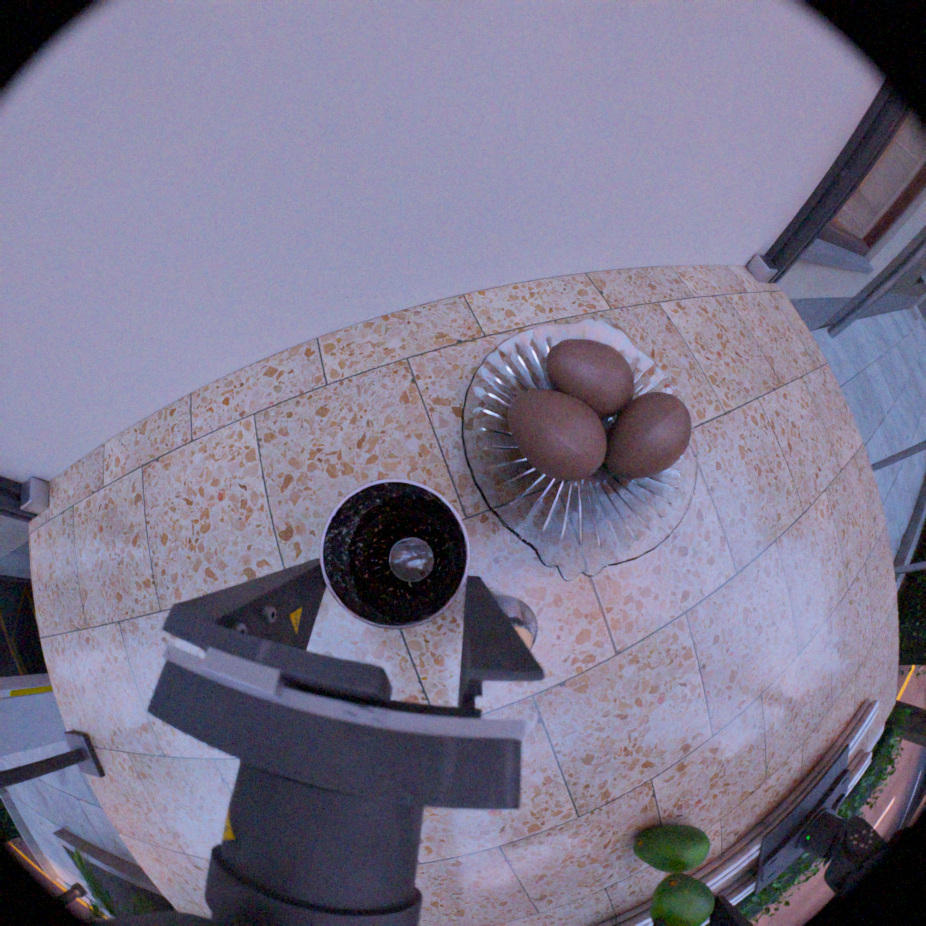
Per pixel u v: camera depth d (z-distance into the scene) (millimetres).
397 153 168
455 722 68
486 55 107
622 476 254
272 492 273
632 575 257
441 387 301
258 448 284
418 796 53
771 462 287
